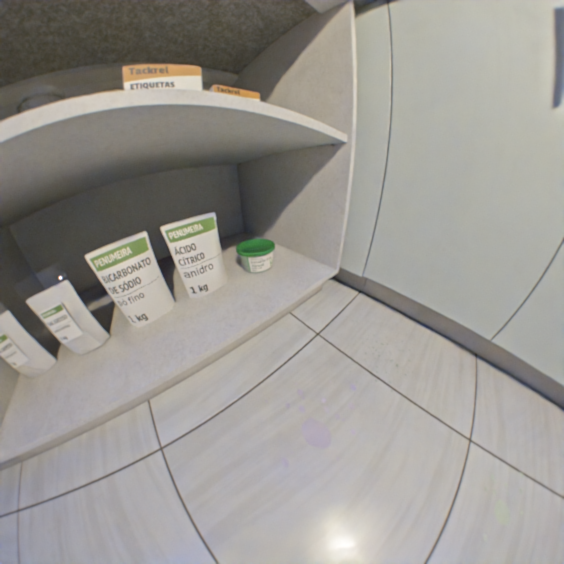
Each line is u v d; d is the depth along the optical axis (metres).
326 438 0.214
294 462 0.185
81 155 0.112
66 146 0.076
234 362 0.355
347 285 0.598
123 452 0.154
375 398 0.262
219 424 0.238
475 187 0.168
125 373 0.200
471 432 0.142
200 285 0.364
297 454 0.196
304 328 0.438
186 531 0.078
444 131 0.165
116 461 0.135
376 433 0.206
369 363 0.331
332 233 0.434
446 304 0.288
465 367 0.259
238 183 0.698
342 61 0.185
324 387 0.298
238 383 0.311
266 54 0.273
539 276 0.106
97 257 0.206
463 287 0.246
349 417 0.240
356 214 0.401
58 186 0.158
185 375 0.304
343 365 0.336
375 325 0.426
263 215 0.651
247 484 0.155
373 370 0.315
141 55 0.167
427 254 0.295
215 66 0.315
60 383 0.144
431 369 0.285
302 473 0.169
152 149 0.211
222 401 0.276
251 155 0.463
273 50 0.253
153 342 0.263
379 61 0.163
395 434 0.196
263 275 0.458
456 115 0.133
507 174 0.112
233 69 0.349
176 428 0.219
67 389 0.142
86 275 0.404
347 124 0.266
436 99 0.142
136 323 0.285
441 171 0.207
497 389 0.179
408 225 0.307
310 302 0.527
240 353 0.376
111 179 0.313
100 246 0.415
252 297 0.378
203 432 0.222
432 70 0.112
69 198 0.281
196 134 0.200
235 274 0.468
